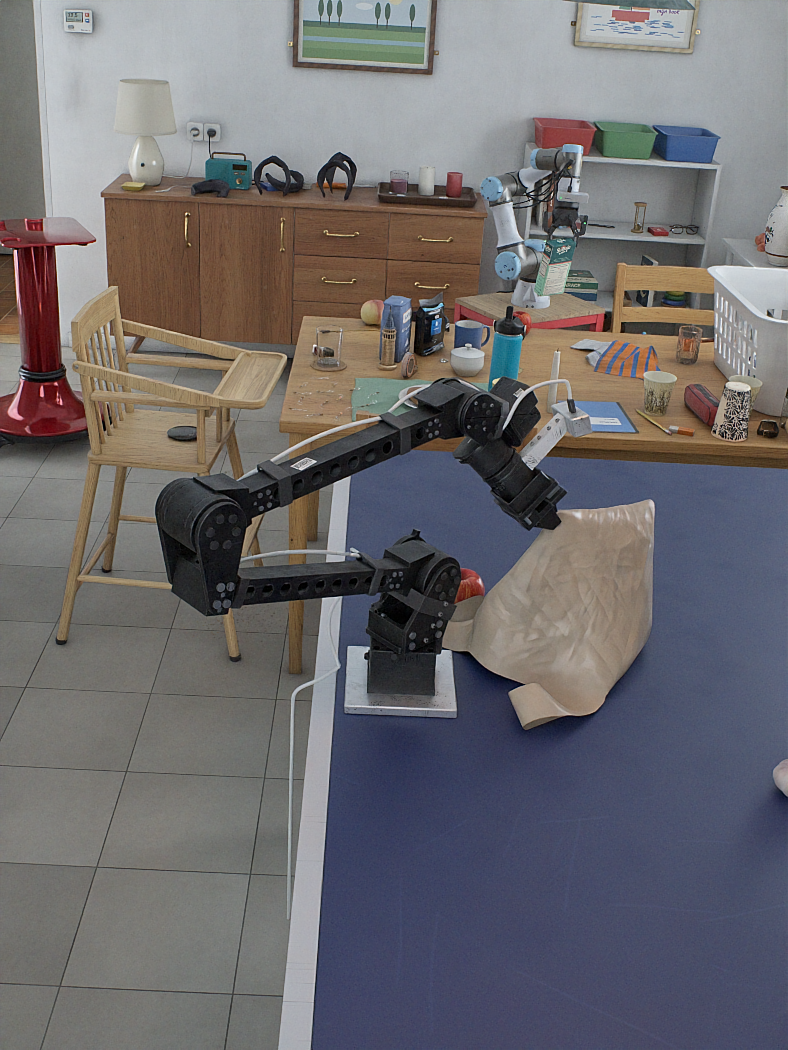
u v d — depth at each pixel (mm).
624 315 4008
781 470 2401
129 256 5052
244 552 3214
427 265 5077
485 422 1505
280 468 1340
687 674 1700
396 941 1216
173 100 5188
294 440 2973
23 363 4526
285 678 3262
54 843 2626
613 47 5083
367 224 5000
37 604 3535
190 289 5116
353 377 3241
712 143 4998
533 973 1188
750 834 1395
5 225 4377
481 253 5490
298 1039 1103
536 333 3704
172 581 1337
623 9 5025
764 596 1921
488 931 1236
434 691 1590
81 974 2300
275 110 5210
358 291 5125
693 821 1411
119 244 5030
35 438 4451
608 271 5506
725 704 1637
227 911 2475
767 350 3069
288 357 5691
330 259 5064
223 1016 2232
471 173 5332
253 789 2833
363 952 1200
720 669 1717
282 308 5155
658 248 5461
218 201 4943
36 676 3200
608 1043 1115
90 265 5502
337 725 1545
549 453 3009
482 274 5532
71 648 3333
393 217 4988
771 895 1305
